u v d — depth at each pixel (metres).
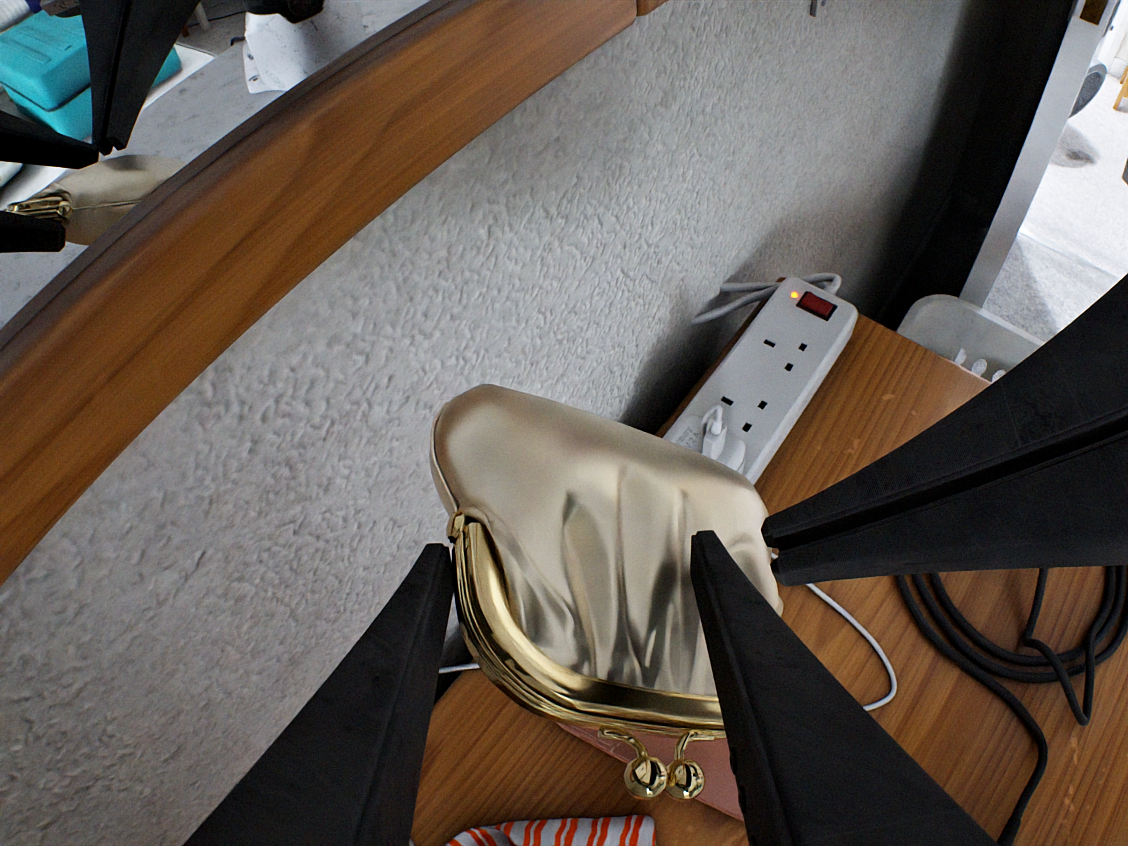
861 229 0.976
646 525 0.156
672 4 0.324
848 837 0.075
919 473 0.144
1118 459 0.125
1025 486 0.132
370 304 0.267
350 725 0.099
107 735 0.245
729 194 0.505
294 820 0.081
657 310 0.501
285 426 0.260
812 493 0.506
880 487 0.146
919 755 0.402
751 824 0.094
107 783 0.255
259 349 0.232
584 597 0.145
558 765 0.421
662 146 0.390
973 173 1.709
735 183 0.504
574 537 0.151
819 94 0.560
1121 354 0.133
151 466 0.214
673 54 0.349
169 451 0.218
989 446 0.139
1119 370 0.132
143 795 0.279
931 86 0.950
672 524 0.158
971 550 0.133
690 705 0.141
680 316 0.544
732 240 0.557
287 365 0.246
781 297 0.559
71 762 0.232
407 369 0.305
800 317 0.547
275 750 0.093
